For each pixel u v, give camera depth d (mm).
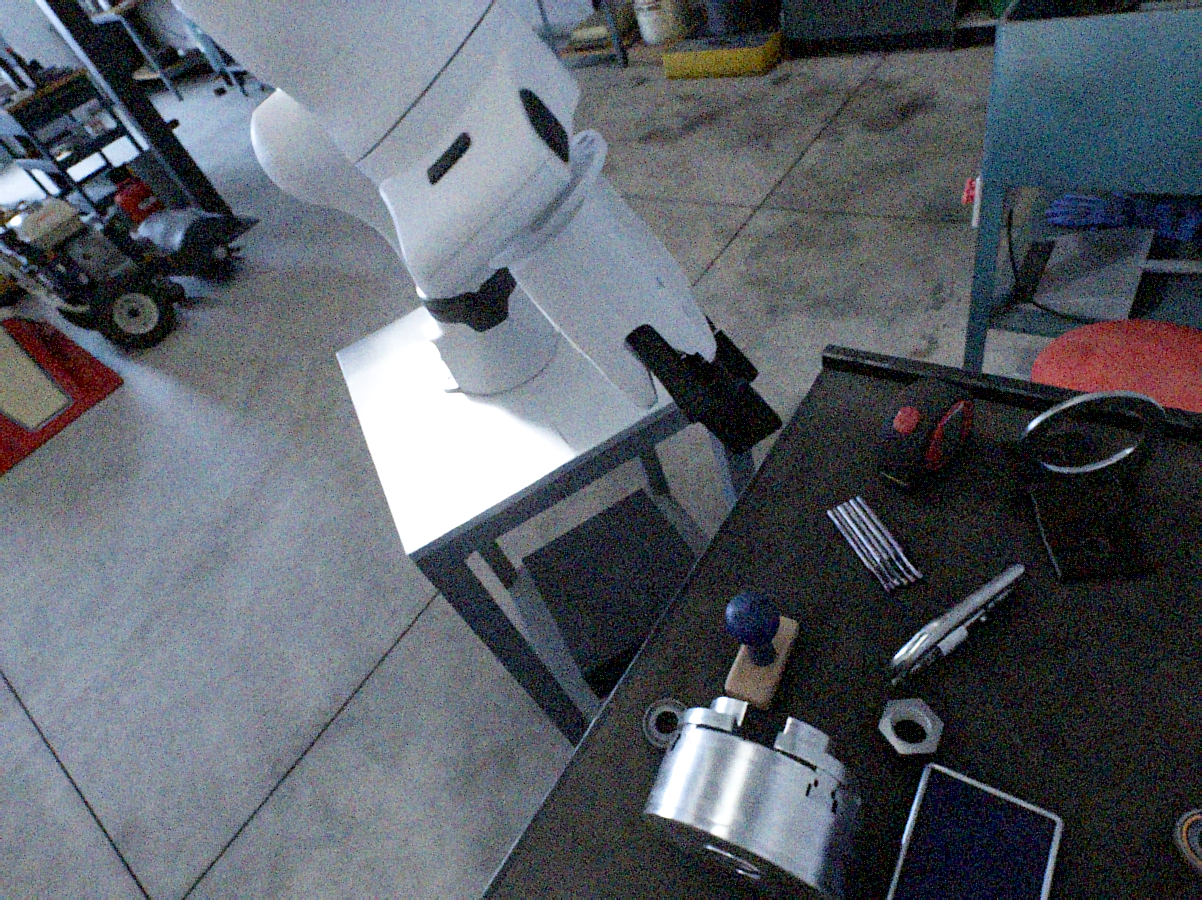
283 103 642
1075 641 409
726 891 377
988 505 481
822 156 2719
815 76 3204
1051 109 1113
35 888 1606
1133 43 997
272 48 234
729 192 2745
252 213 4217
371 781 1536
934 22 2919
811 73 3237
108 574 2297
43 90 4278
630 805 421
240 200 4447
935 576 459
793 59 3398
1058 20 1029
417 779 1508
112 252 3240
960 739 393
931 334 1928
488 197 225
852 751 405
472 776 1476
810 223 2445
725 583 501
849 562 484
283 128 640
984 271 1383
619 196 328
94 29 3343
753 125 3062
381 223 732
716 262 2455
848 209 2434
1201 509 438
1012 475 491
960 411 471
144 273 3354
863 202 2436
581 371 870
